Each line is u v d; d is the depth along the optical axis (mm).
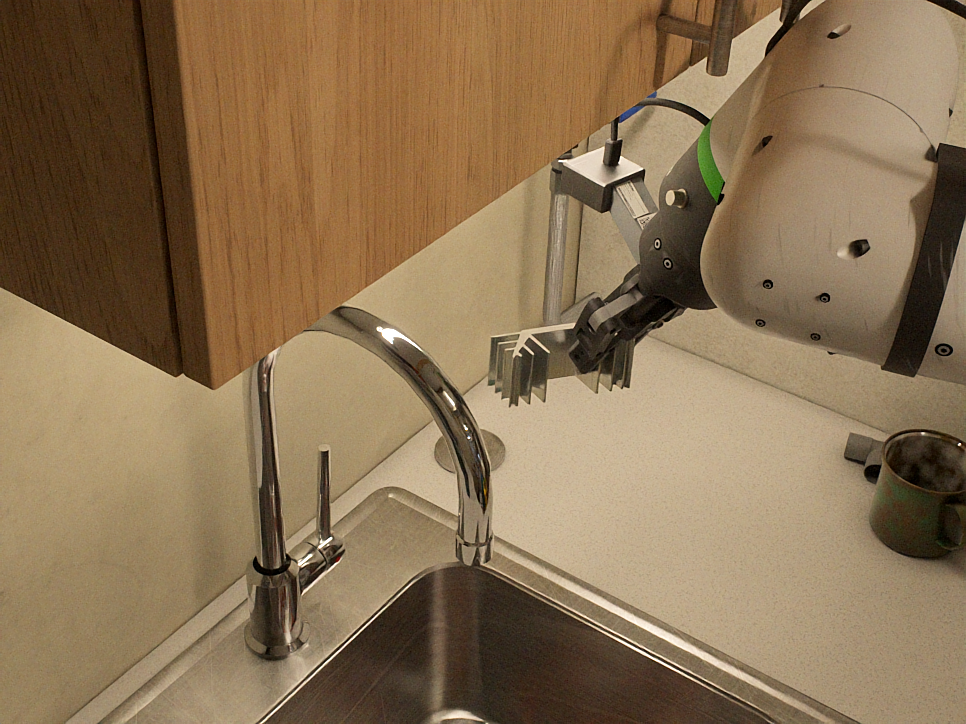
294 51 528
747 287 676
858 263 654
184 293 544
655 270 907
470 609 1232
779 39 811
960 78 1164
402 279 1232
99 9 490
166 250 540
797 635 1152
